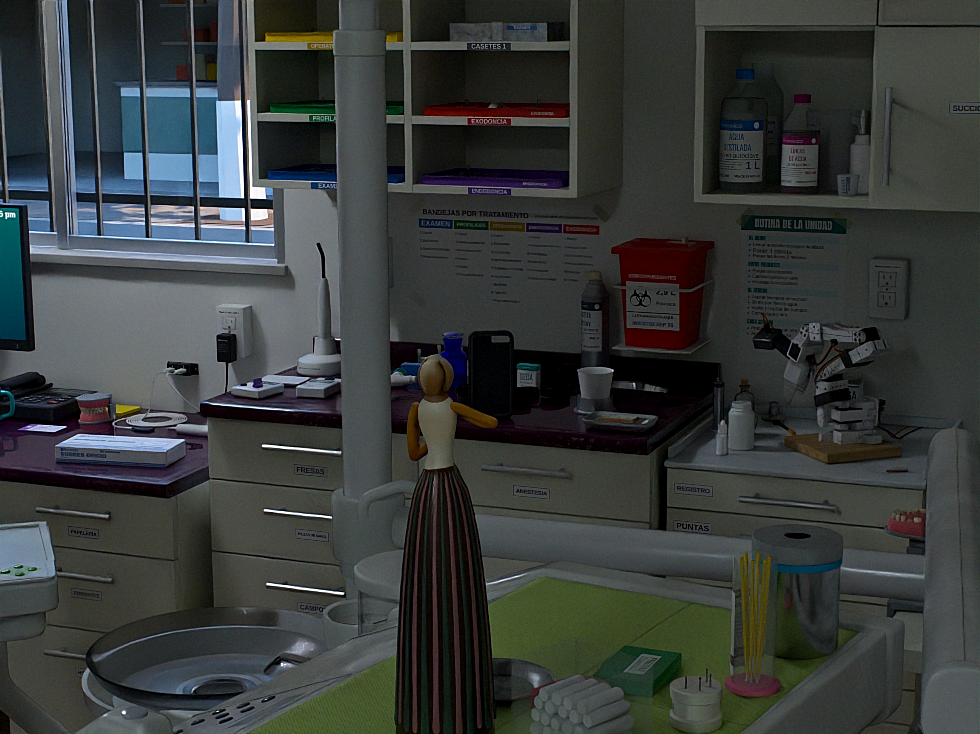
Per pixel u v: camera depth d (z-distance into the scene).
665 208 3.713
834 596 1.469
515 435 3.358
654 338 3.614
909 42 3.183
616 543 2.132
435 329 3.955
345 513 2.225
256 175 3.731
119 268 4.229
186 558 3.659
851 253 3.589
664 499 3.393
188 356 4.202
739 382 3.722
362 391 2.204
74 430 4.036
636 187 3.728
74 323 4.303
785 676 1.431
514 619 1.568
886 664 1.526
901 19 3.181
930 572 1.557
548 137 3.771
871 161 3.262
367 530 2.221
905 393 3.599
